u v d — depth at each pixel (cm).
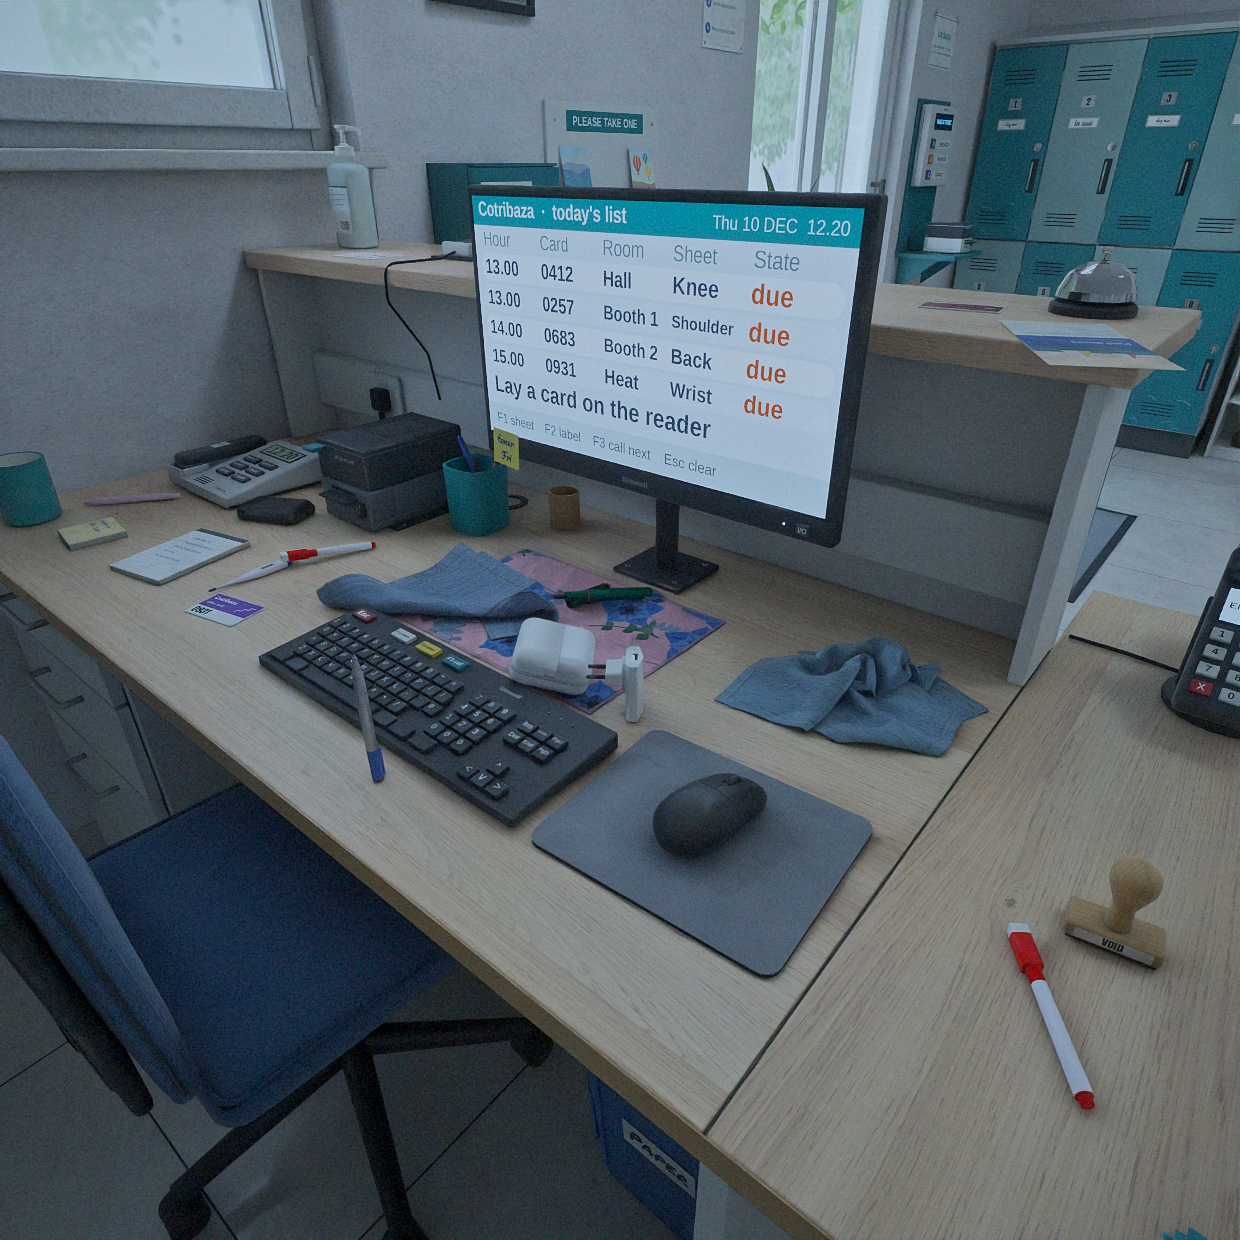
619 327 92.8
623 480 101.6
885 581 104.4
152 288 141.9
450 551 113.7
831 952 58.2
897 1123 47.8
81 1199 111.0
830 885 63.0
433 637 96.7
